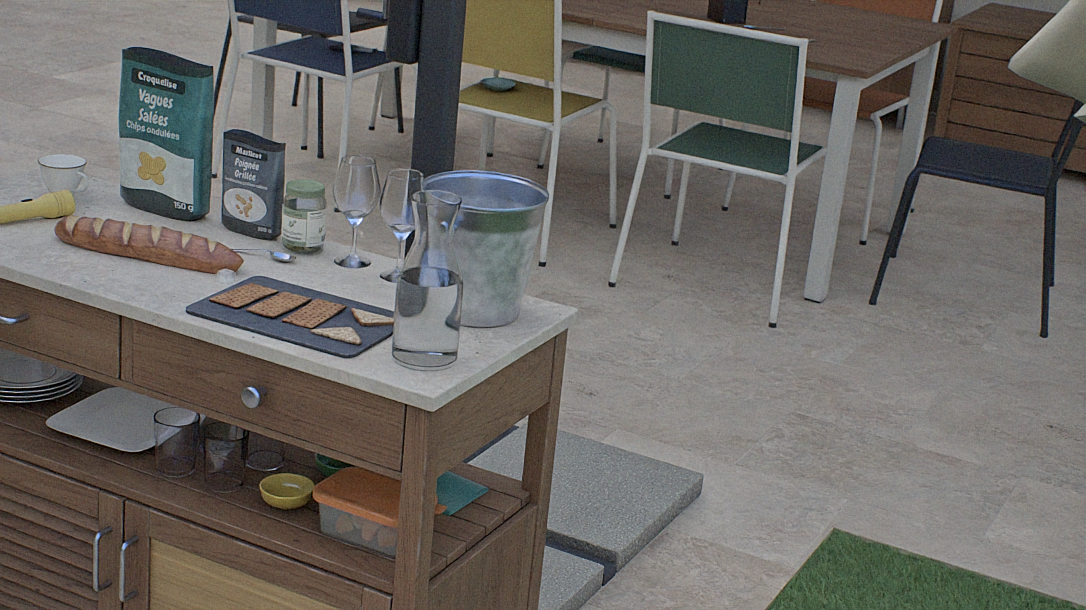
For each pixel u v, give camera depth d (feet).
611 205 19.076
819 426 14.575
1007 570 12.469
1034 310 17.925
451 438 8.293
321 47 19.706
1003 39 22.826
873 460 14.032
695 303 17.147
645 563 12.045
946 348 16.626
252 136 9.691
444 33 11.095
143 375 8.775
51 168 9.898
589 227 19.143
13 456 9.441
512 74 25.831
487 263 8.587
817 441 14.280
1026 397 15.638
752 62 16.079
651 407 14.613
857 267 18.709
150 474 9.253
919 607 11.878
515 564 9.386
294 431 8.407
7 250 9.177
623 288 17.359
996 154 18.015
